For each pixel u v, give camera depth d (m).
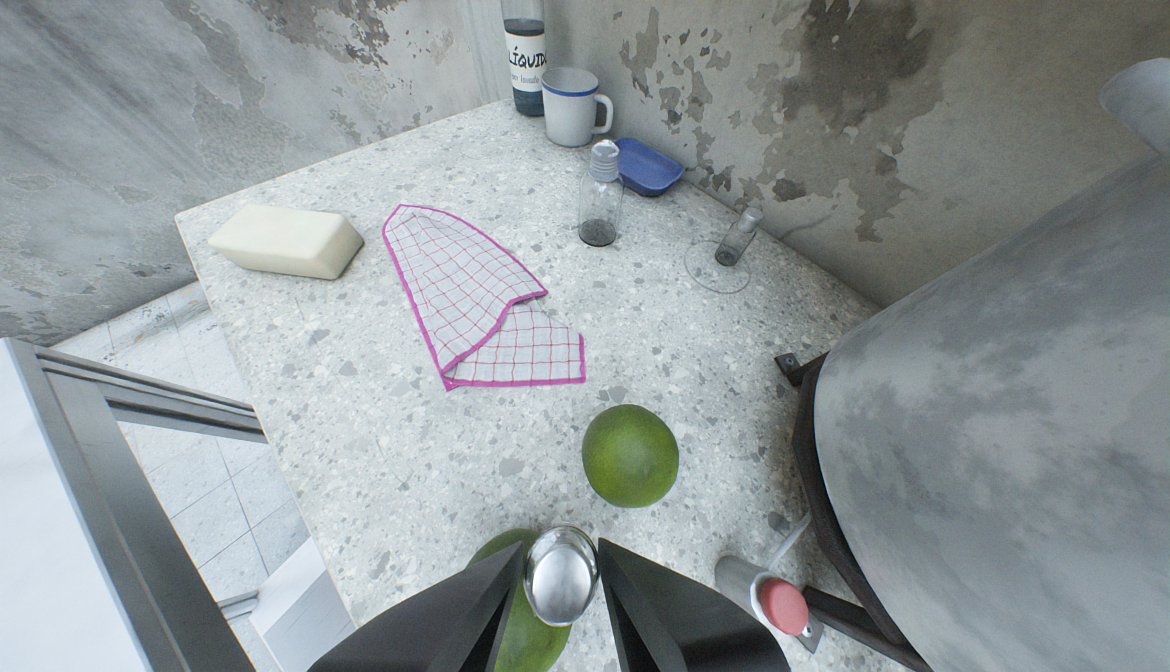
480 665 0.074
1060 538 0.075
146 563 0.195
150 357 1.055
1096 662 0.071
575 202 0.398
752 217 0.304
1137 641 0.065
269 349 0.261
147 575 0.190
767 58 0.297
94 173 0.888
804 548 0.221
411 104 1.403
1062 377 0.078
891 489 0.119
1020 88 0.203
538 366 0.275
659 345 0.299
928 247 0.294
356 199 0.366
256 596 0.666
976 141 0.232
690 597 0.067
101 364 0.293
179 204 1.063
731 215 0.415
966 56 0.212
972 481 0.094
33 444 0.203
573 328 0.300
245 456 0.930
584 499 0.226
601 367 0.282
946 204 0.266
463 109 1.590
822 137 0.304
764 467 0.249
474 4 0.540
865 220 0.320
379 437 0.234
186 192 1.057
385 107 1.337
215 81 0.949
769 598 0.153
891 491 0.119
